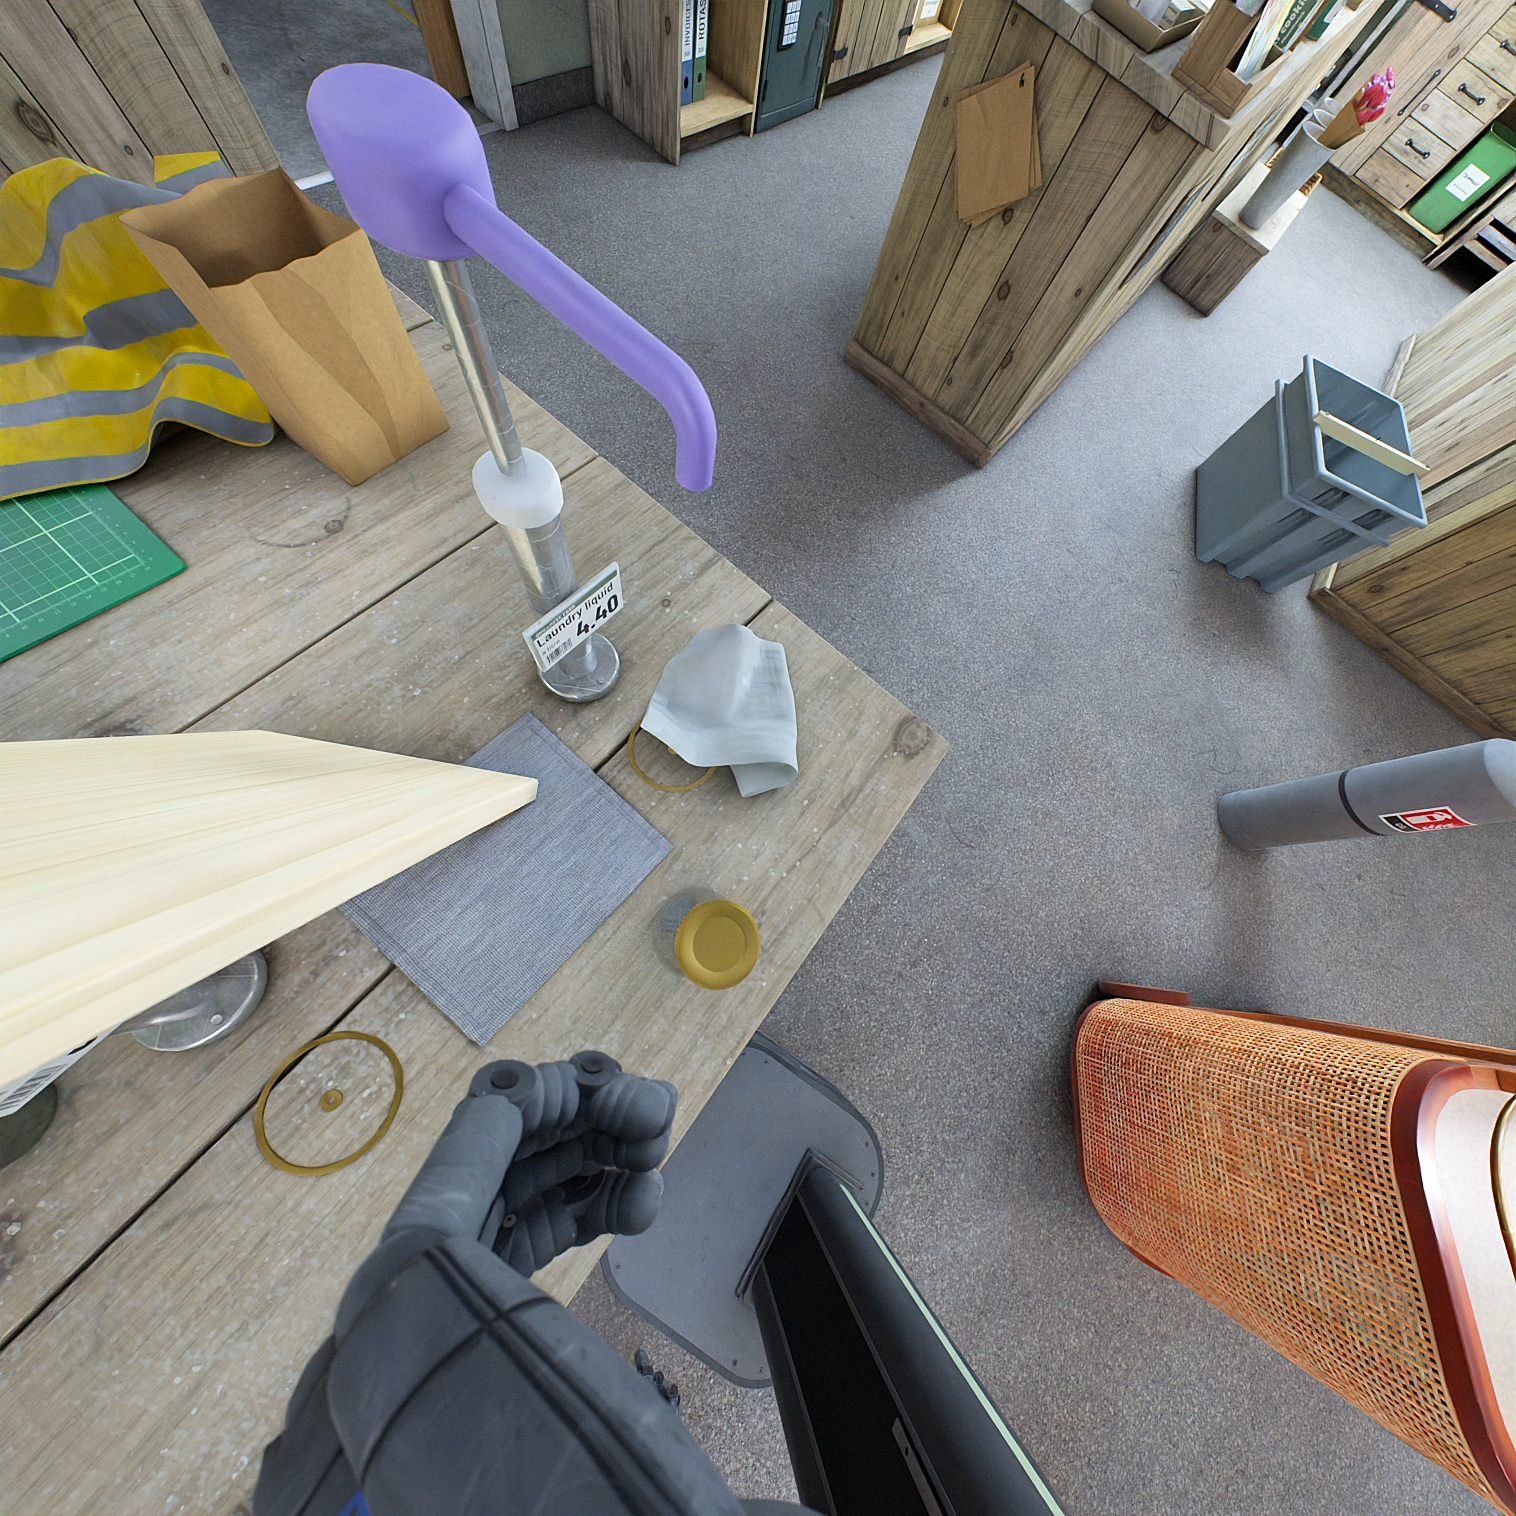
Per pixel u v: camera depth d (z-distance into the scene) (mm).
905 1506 444
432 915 352
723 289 1952
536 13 1810
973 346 1696
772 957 396
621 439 1631
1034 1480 420
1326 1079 790
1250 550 2012
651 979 373
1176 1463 1117
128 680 358
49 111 928
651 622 461
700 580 485
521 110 1951
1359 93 2201
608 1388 53
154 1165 289
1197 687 1859
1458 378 2383
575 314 137
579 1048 350
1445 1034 1629
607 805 400
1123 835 1590
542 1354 54
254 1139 301
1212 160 1395
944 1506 419
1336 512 1761
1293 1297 758
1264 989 1533
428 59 1983
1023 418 1994
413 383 423
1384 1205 685
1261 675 1955
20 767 202
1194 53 1079
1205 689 1865
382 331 381
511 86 1888
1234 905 1602
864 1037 1243
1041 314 1530
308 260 322
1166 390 2417
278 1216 294
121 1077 297
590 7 1900
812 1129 940
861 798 453
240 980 313
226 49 1768
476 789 317
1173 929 1527
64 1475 250
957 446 1947
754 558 1603
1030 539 1904
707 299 1916
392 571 423
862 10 2300
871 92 2666
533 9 1798
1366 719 2011
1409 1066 741
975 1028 1309
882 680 1569
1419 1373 632
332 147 127
